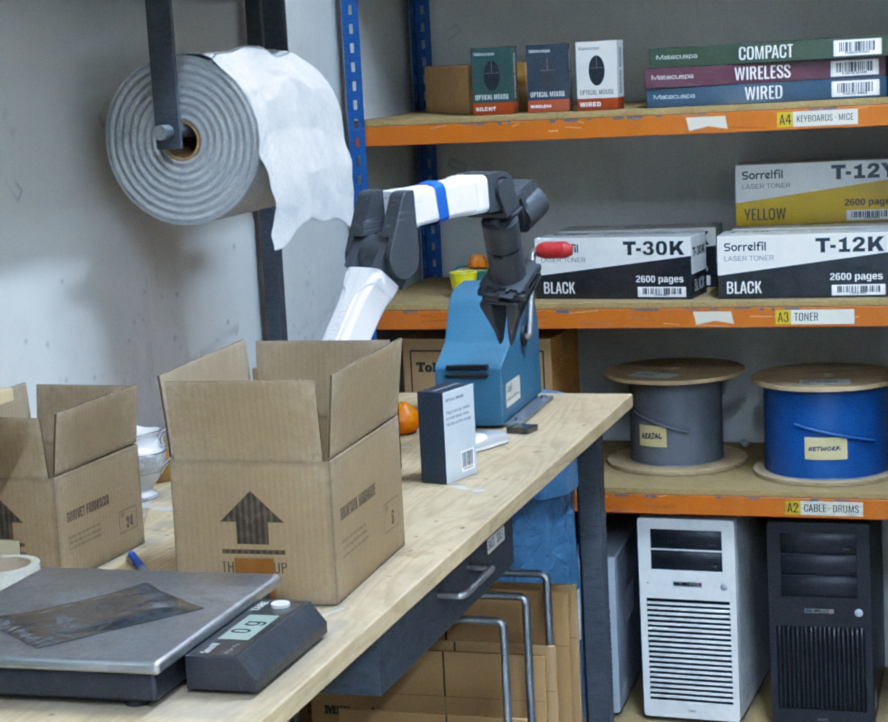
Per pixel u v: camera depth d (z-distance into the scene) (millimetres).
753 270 3903
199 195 2941
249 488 2268
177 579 2215
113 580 2226
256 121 2892
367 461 2374
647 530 4062
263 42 3578
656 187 4398
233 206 2926
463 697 3379
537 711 3342
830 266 3860
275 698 1954
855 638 3982
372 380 2372
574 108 4140
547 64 3990
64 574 2264
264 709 1923
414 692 3405
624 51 4369
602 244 4010
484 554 2812
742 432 4434
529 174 4481
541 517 3721
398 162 4438
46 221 2912
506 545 2923
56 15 2945
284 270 3791
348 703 3447
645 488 4015
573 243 4035
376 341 2494
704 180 4364
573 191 4457
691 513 3991
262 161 2919
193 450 2276
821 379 4006
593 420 3282
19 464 2406
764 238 3887
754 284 3907
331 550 2253
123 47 3150
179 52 3346
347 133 4123
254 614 2104
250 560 2281
